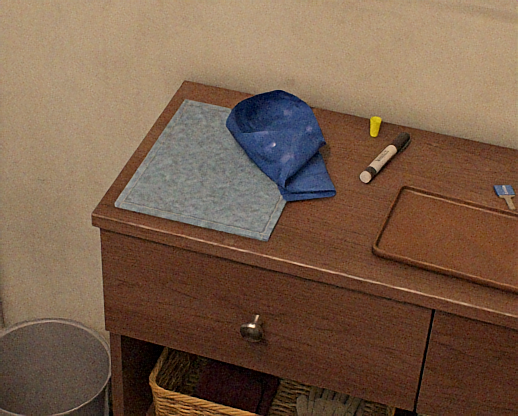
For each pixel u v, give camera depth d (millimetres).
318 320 1485
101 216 1486
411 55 1619
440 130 1677
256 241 1457
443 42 1591
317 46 1658
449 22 1571
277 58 1691
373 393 1532
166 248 1493
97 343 2067
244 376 1899
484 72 1599
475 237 1477
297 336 1514
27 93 1882
